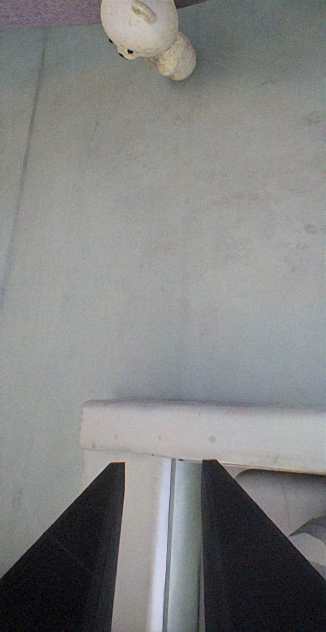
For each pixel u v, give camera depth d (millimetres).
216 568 58
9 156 369
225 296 255
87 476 245
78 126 345
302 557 61
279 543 63
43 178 345
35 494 270
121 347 274
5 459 286
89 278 299
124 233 298
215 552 61
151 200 296
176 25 242
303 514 201
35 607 52
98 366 277
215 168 282
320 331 228
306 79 273
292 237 248
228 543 63
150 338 267
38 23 277
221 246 265
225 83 298
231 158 280
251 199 266
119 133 325
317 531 178
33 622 50
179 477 241
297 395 224
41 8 265
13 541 267
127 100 331
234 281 255
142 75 332
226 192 274
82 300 296
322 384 221
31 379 295
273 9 299
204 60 311
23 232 337
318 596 55
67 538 63
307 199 251
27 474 276
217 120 292
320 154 256
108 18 232
